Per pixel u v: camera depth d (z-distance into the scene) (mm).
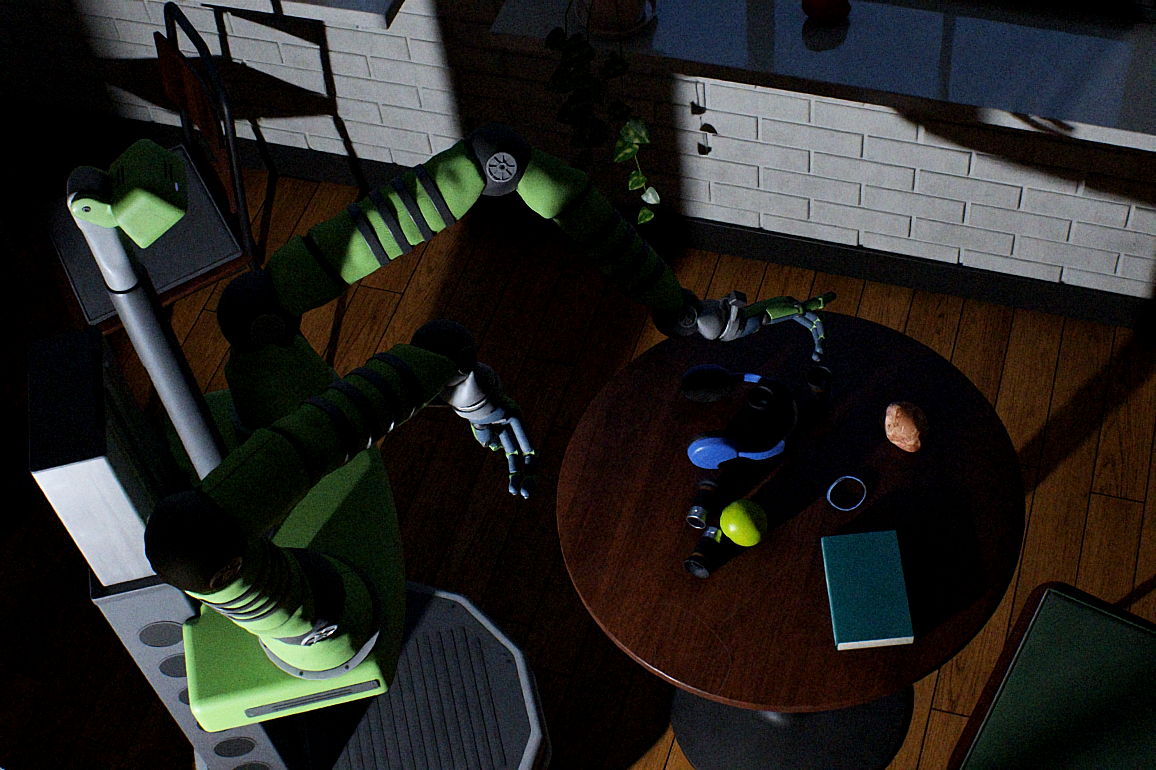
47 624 3339
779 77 3052
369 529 2308
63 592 3386
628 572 2473
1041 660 2604
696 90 3465
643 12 3161
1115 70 2982
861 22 3120
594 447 2624
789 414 2632
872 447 2577
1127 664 2580
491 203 3949
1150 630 2617
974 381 3534
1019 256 3542
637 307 3749
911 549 2453
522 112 3689
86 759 3133
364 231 2312
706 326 2496
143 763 3119
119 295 1883
